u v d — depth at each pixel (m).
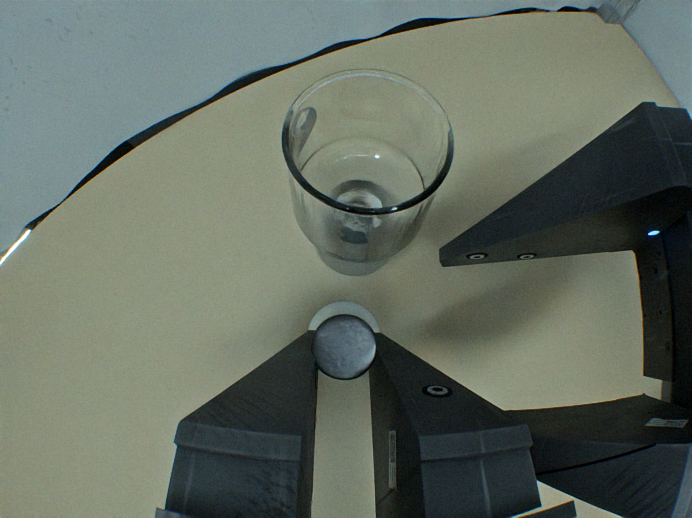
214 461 0.051
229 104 0.261
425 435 0.057
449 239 0.245
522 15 0.296
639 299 0.242
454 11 0.276
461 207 0.250
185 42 0.189
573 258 0.246
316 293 0.237
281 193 0.248
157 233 0.241
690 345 0.062
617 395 0.227
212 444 0.052
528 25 0.293
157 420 0.217
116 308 0.230
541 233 0.089
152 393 0.220
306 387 0.080
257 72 0.599
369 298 0.237
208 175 0.249
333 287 0.238
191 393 0.222
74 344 0.223
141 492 0.204
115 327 0.227
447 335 0.234
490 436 0.057
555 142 0.264
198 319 0.231
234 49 0.231
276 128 0.257
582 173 0.074
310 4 0.211
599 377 0.230
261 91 0.263
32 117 0.150
